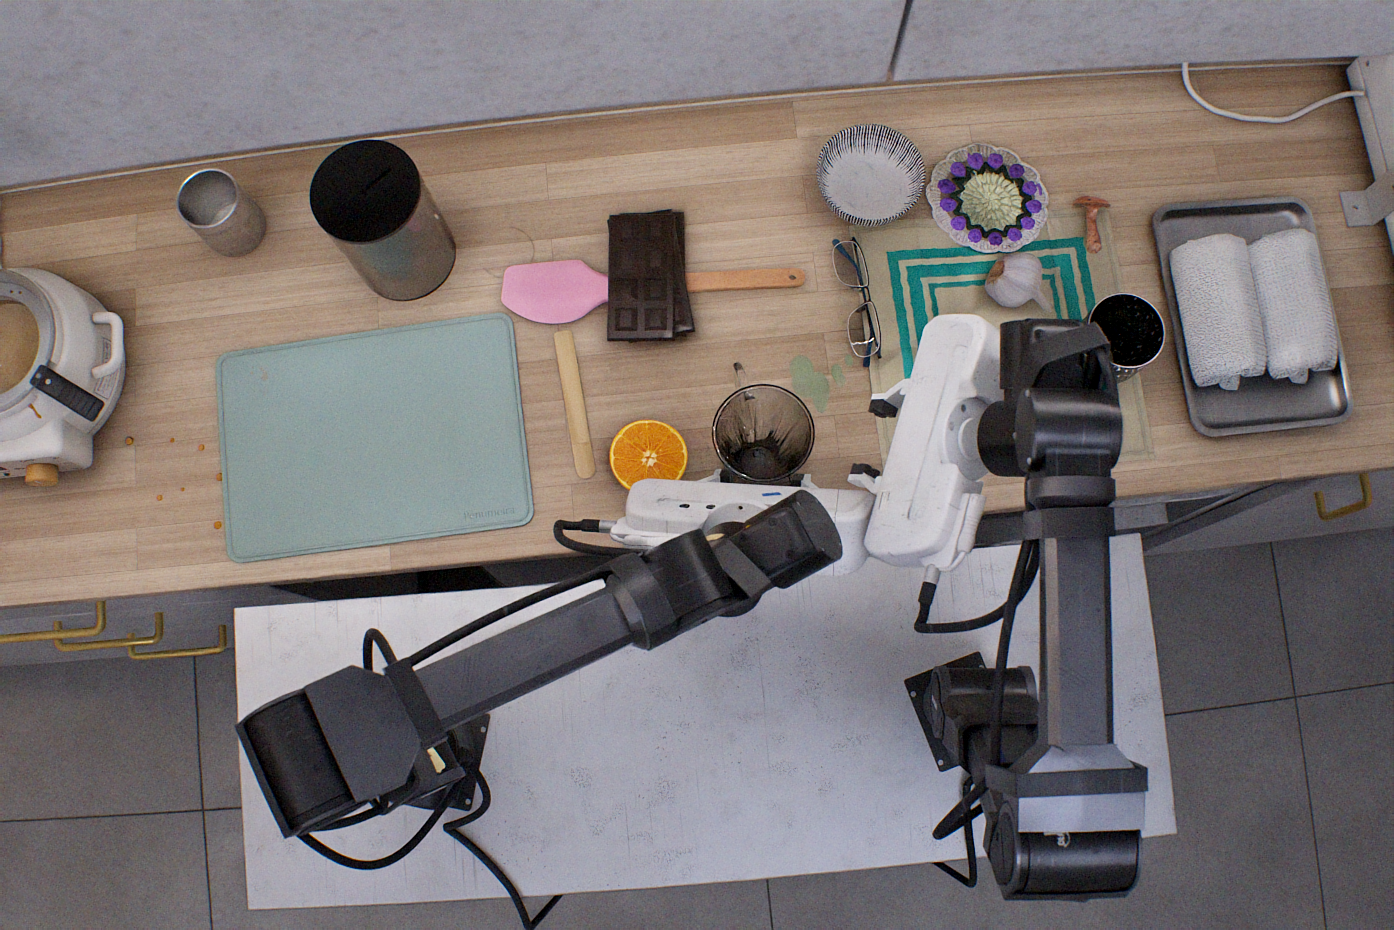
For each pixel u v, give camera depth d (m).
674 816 1.182
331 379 1.230
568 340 1.237
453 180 1.273
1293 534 1.903
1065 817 0.770
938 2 0.575
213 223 1.176
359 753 0.772
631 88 0.631
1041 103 1.288
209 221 1.258
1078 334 0.842
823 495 1.028
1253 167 1.274
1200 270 1.193
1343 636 2.050
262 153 1.279
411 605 1.222
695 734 1.197
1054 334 0.850
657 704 1.203
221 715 2.034
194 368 1.237
